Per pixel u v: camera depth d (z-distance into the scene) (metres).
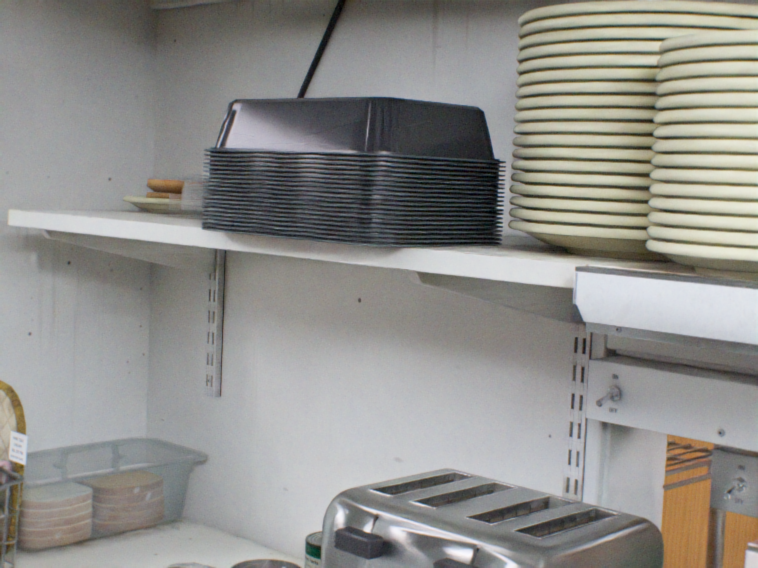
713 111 0.863
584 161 1.059
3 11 1.747
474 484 1.394
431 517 1.259
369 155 1.098
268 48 1.754
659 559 1.297
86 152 1.864
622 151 1.027
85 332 1.892
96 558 1.681
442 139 1.153
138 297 1.956
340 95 1.656
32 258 1.815
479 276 1.060
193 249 1.799
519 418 1.463
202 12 1.855
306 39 1.698
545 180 1.075
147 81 1.931
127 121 1.911
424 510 1.278
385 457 1.619
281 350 1.755
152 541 1.769
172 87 1.913
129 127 1.915
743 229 0.855
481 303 1.498
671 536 4.344
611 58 1.025
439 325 1.546
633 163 1.025
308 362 1.717
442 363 1.545
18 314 1.807
